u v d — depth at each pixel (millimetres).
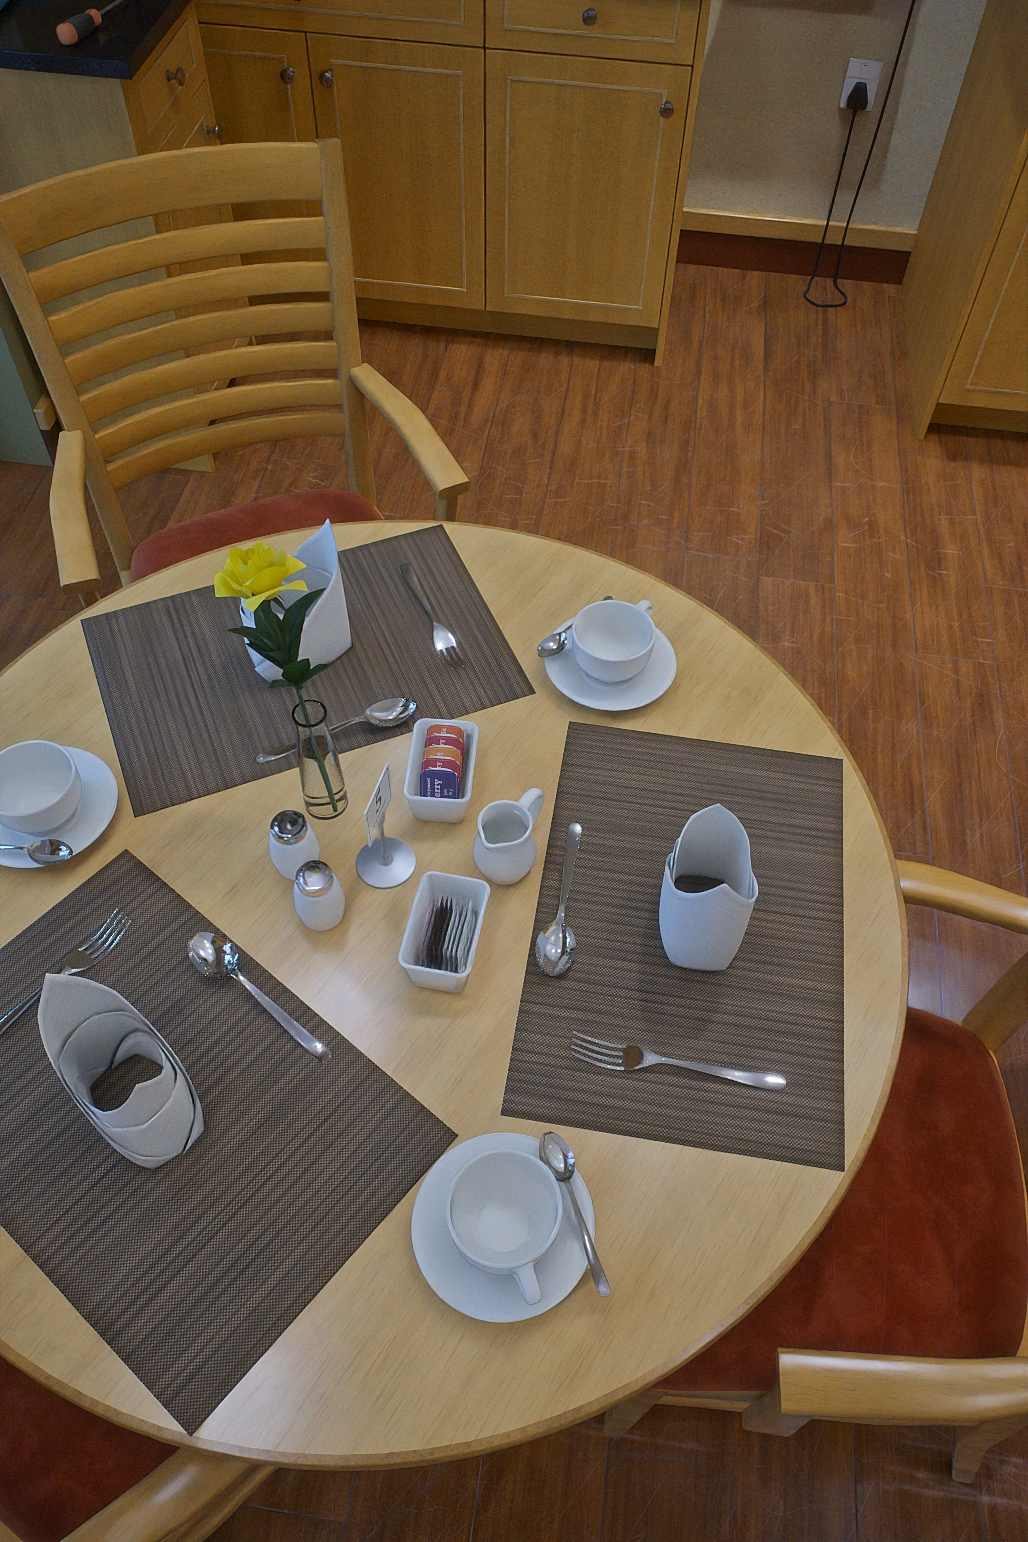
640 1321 931
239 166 1569
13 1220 964
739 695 1320
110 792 1197
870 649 2343
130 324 2334
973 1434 1269
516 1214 964
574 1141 1015
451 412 2761
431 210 2650
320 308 1701
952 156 2734
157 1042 975
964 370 2584
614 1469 1492
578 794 1233
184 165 1550
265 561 985
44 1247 953
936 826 2093
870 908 1160
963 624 2390
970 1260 1195
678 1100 1038
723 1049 1068
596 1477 1487
